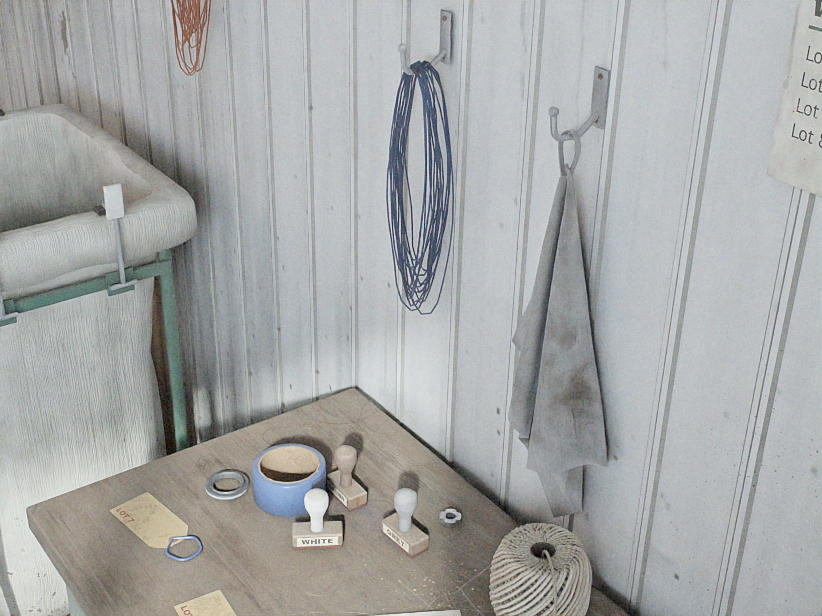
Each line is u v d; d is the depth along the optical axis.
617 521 1.357
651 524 1.307
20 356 1.852
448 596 1.348
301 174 1.764
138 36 2.129
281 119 1.769
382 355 1.710
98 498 1.494
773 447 1.125
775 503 1.143
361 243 1.672
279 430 1.633
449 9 1.356
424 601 1.340
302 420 1.656
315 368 1.899
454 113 1.403
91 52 2.345
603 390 1.313
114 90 2.311
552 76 1.241
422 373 1.630
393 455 1.586
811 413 1.075
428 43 1.407
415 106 1.466
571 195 1.195
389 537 1.432
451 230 1.427
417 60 1.436
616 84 1.161
